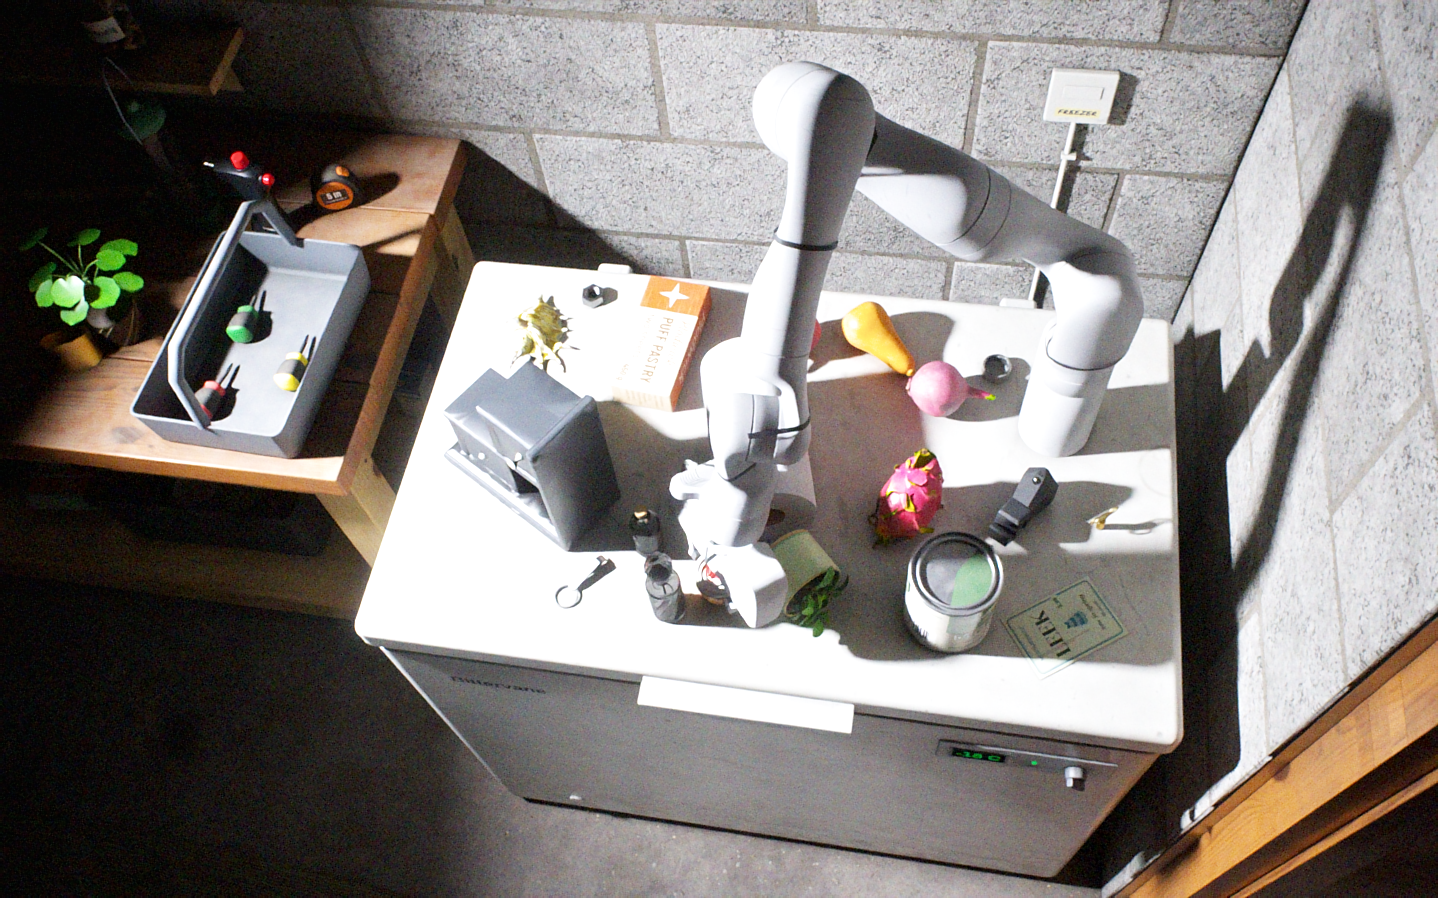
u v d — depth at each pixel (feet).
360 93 6.027
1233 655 4.771
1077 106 5.278
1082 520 4.925
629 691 5.052
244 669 7.903
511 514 5.141
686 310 5.433
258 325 5.620
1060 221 4.151
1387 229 3.654
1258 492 4.668
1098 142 5.493
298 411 5.153
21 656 8.073
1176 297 6.335
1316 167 4.379
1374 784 3.679
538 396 4.597
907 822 6.195
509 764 6.539
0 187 6.231
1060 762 4.886
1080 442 5.016
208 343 5.582
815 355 5.436
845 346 5.448
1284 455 4.404
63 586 8.318
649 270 6.888
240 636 8.025
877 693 4.628
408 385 7.502
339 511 5.830
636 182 6.255
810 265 3.681
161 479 7.704
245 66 5.996
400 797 7.395
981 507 4.989
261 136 6.275
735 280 6.832
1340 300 3.992
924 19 5.066
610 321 5.620
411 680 5.463
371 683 7.786
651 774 6.212
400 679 7.785
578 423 4.499
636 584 4.932
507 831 7.241
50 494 7.467
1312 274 4.301
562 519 4.822
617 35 5.425
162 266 5.872
